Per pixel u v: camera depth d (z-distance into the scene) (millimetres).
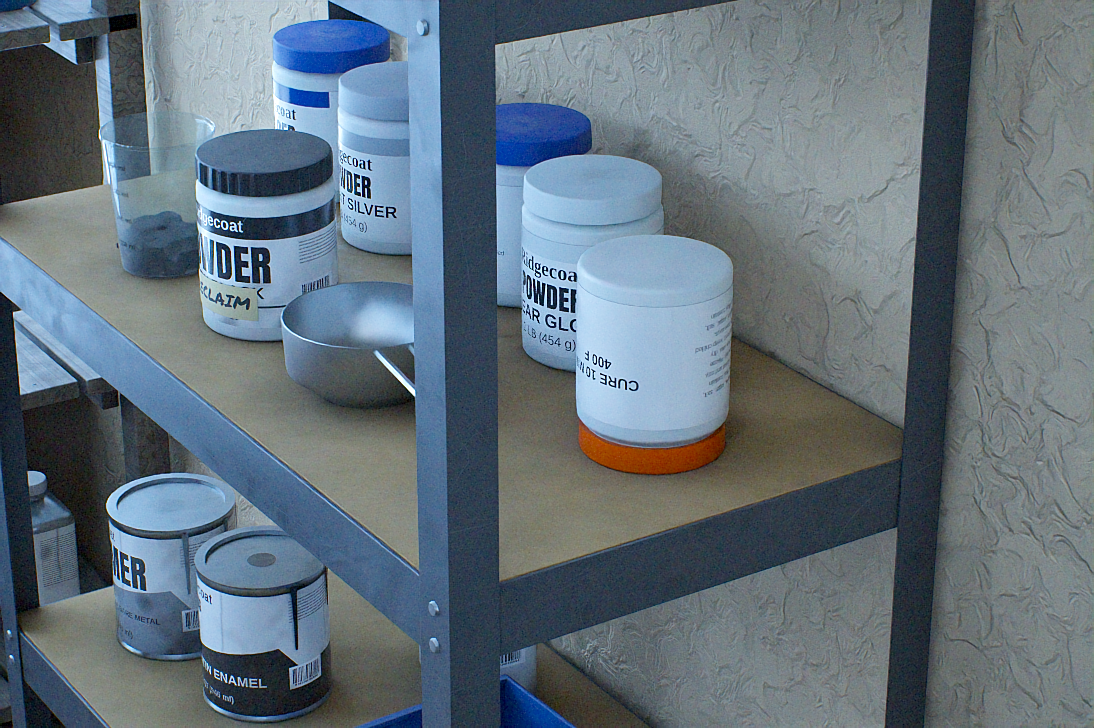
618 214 1725
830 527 1630
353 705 2085
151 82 2689
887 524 1659
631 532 1551
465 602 1479
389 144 1939
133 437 2800
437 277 1396
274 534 2101
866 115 1676
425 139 1373
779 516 1601
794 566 1863
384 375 1684
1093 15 1477
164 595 2125
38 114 3000
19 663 2212
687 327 1583
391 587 1539
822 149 1725
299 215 1789
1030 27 1524
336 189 2081
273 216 1782
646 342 1584
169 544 2106
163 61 2649
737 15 1774
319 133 2062
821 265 1754
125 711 2077
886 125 1661
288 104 2065
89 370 2759
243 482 1700
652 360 1588
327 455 1650
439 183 1371
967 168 1602
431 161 1373
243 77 2490
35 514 2863
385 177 1950
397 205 1958
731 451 1656
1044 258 1559
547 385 1752
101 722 2064
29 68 2992
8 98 3076
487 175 1383
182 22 2586
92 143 2873
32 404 2713
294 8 2362
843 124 1699
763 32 1752
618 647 2110
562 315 1755
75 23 2585
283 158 1797
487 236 1397
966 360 1644
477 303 1409
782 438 1674
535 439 1673
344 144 1965
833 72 1696
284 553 2071
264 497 1675
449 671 1492
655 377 1593
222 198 1785
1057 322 1562
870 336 1725
